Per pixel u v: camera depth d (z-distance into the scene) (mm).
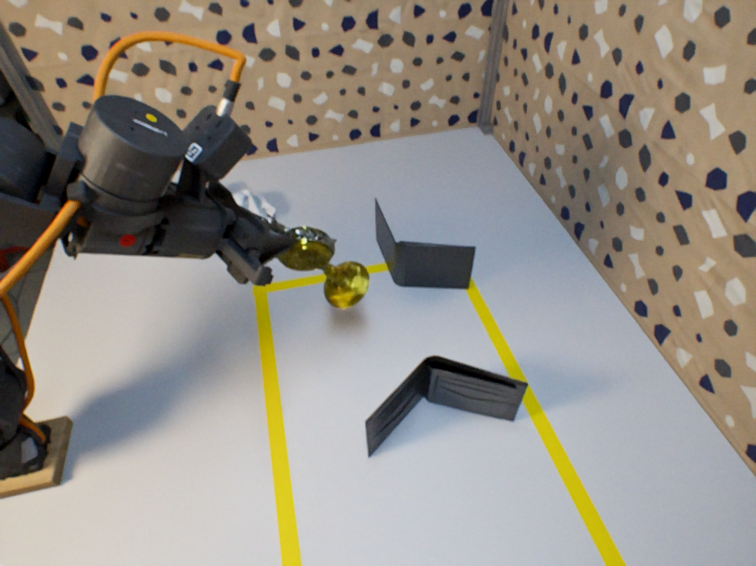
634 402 603
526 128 894
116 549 504
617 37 623
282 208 884
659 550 491
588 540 499
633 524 508
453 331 685
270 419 599
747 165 480
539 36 796
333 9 830
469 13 888
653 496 527
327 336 684
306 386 630
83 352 675
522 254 787
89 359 667
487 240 812
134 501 536
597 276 750
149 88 853
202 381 639
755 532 500
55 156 364
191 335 691
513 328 686
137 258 803
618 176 670
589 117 708
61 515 528
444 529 509
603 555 489
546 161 847
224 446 577
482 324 692
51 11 741
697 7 502
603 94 669
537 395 613
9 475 528
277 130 964
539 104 835
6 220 313
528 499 528
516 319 697
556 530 506
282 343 678
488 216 854
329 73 907
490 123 1038
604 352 655
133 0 755
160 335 693
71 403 621
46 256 1940
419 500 530
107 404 619
